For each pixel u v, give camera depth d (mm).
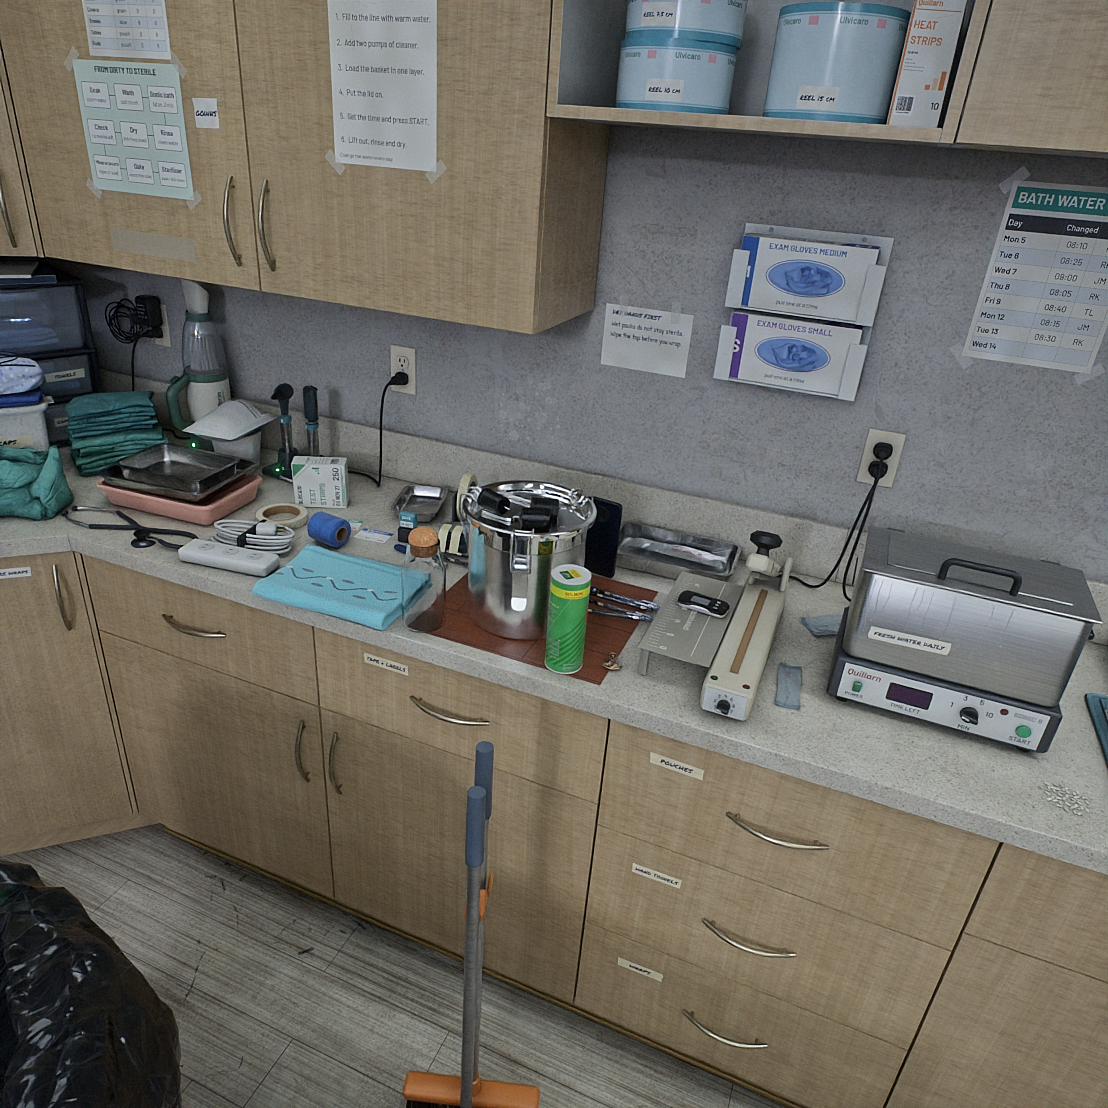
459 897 1736
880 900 1315
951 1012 1350
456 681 1484
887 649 1299
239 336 2142
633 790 1425
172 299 2180
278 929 1946
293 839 1889
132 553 1665
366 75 1392
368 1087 1641
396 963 1888
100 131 1651
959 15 1107
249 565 1604
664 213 1609
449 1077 1558
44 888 906
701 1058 1642
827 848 1302
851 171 1457
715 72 1276
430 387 1978
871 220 1476
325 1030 1738
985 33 1054
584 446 1882
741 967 1496
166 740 1929
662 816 1423
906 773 1224
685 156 1553
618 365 1770
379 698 1583
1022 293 1431
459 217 1430
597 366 1791
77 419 1947
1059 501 1542
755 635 1427
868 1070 1476
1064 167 1338
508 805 1563
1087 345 1424
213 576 1605
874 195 1458
